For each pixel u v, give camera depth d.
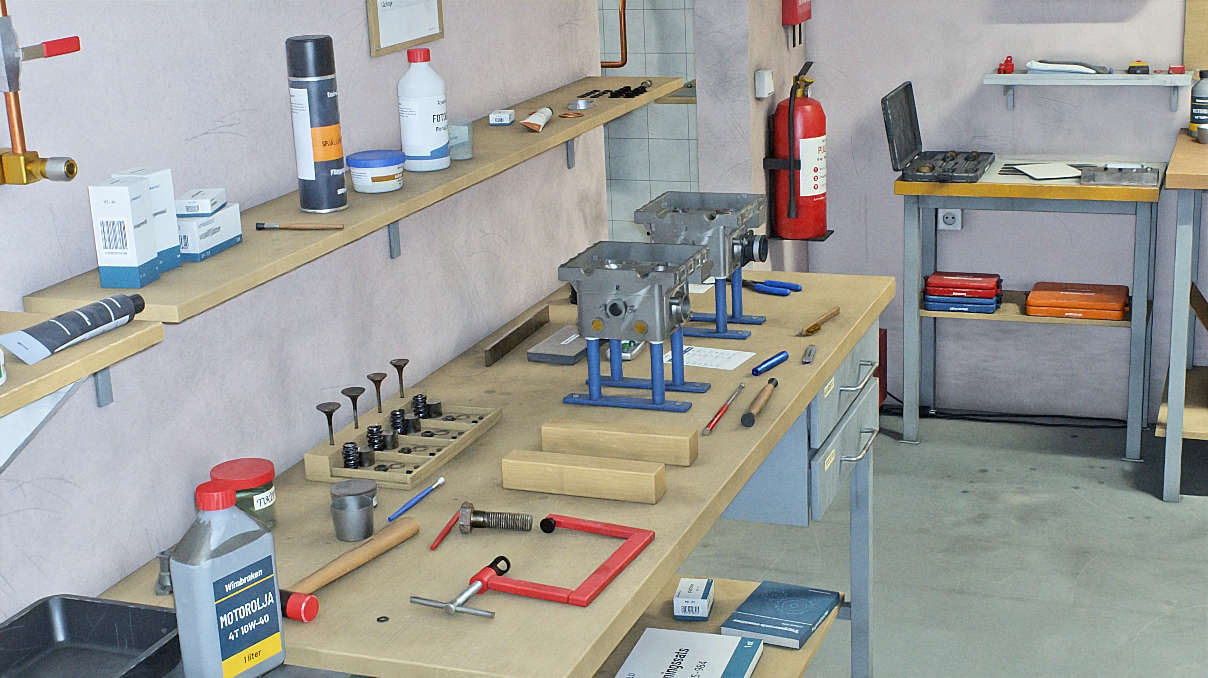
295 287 2.544
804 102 4.847
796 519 3.022
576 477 2.380
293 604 2.031
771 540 4.483
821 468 3.012
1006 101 5.098
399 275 2.851
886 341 5.363
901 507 4.659
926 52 5.141
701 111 4.781
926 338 5.327
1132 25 4.913
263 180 2.445
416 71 2.589
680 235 3.071
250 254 2.132
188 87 2.262
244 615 1.867
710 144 4.799
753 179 4.808
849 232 5.381
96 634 1.993
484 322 3.178
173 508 2.286
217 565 1.826
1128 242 5.086
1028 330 5.266
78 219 2.067
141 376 2.203
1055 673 3.717
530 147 2.799
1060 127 5.063
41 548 2.039
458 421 2.698
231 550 1.842
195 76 2.275
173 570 1.833
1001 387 5.347
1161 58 4.910
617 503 2.357
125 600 2.123
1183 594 4.063
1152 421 5.209
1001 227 5.208
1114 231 5.092
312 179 2.341
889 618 4.011
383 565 2.190
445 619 2.029
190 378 2.305
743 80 4.713
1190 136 4.808
